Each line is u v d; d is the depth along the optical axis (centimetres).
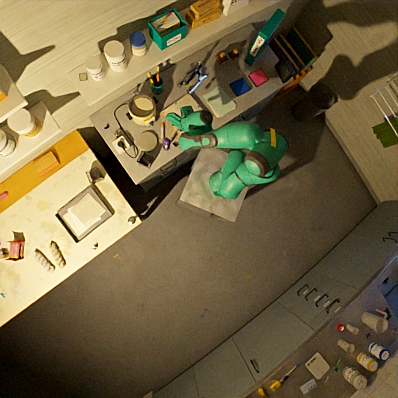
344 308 166.9
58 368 216.9
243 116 195.4
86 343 222.3
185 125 117.8
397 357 159.6
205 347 238.8
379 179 251.7
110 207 150.3
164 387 218.2
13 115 93.3
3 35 68.3
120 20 94.7
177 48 110.0
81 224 146.6
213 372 197.9
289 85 237.5
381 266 179.7
